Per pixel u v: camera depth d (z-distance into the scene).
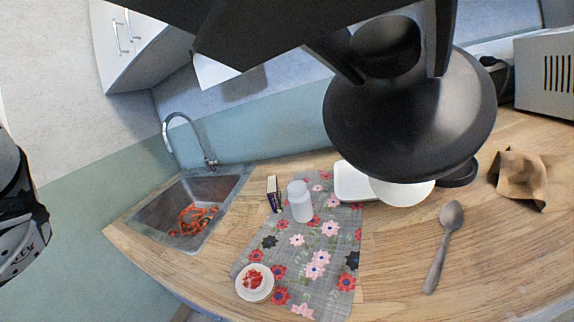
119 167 0.642
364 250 0.183
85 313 0.229
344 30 0.059
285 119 0.664
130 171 0.691
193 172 0.854
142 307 0.426
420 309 0.064
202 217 0.680
